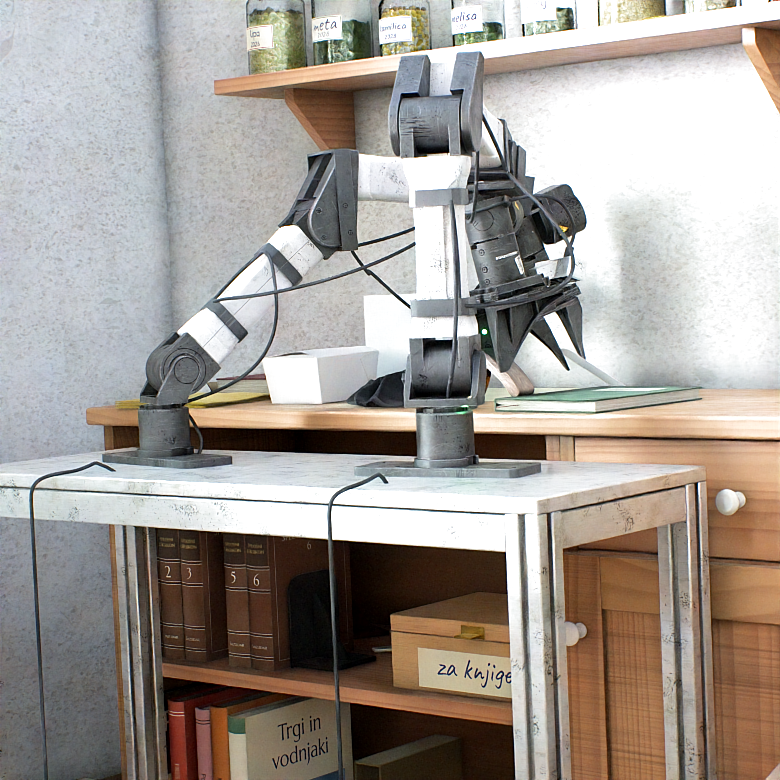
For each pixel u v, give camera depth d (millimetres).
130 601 2624
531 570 1852
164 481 2172
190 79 3163
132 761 2644
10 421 2969
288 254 2416
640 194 2630
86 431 3086
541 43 2510
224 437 2927
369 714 2987
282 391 2638
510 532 1865
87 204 3086
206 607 2714
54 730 3037
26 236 2992
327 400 2609
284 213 3051
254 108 3076
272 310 3082
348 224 2422
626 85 2632
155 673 2640
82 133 3078
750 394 2420
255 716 2668
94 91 3097
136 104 3166
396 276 2914
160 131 3207
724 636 2123
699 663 2068
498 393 2642
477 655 2404
